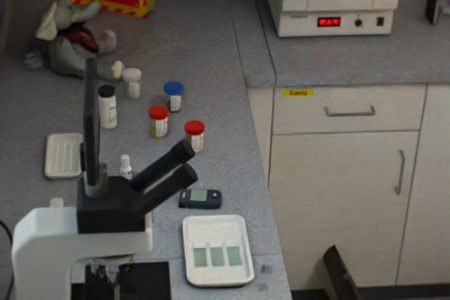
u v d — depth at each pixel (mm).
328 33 2792
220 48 2739
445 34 2838
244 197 2180
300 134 2767
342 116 2697
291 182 2854
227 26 2849
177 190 1500
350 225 2964
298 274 3053
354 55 2724
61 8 2515
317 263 2965
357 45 2772
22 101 2487
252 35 2807
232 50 2731
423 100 2739
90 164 1410
